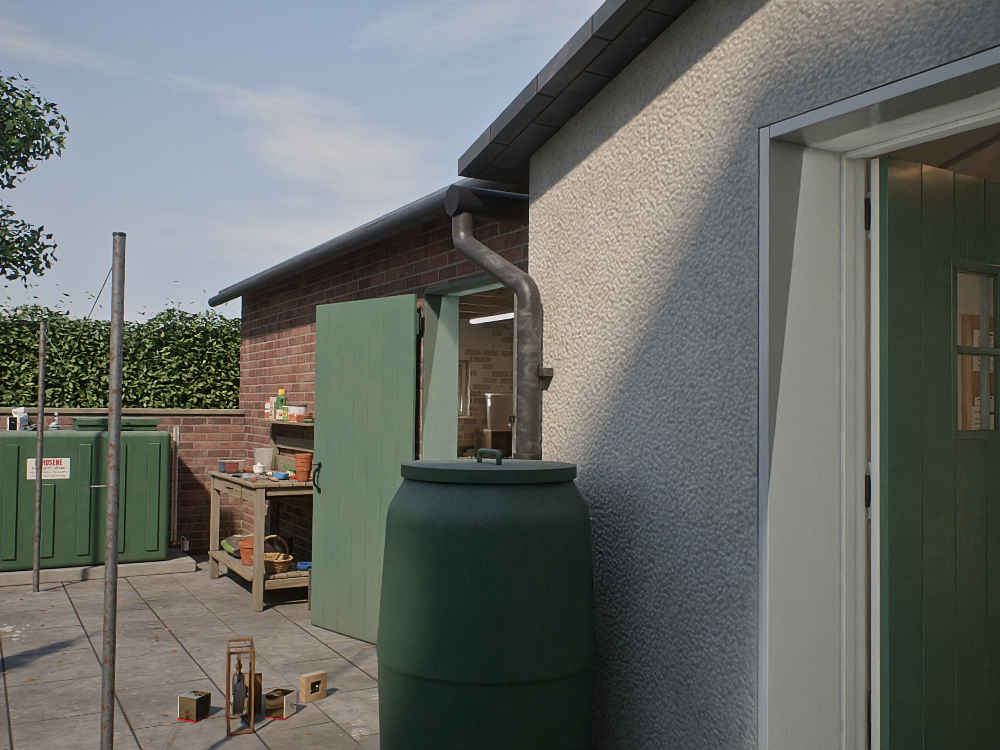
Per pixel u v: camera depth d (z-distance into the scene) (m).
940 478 2.111
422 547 2.083
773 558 1.906
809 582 1.957
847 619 1.995
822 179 2.003
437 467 2.140
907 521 2.043
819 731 1.962
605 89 2.436
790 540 1.931
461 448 9.847
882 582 2.016
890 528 2.011
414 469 2.163
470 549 2.040
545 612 2.061
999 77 1.558
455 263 4.956
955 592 2.132
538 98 2.456
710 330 2.064
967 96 1.654
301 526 7.140
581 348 2.502
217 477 7.287
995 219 2.250
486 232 4.658
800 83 1.854
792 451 1.940
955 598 2.132
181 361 9.525
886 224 2.031
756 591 1.923
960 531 2.147
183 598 6.639
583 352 2.493
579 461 2.496
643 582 2.246
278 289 7.856
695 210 2.117
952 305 2.145
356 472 5.579
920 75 1.618
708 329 2.069
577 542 2.151
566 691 2.088
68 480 7.296
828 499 1.991
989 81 1.578
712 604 2.036
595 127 2.471
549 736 2.059
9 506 7.075
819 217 1.996
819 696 1.964
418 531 2.094
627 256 2.335
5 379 8.779
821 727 1.965
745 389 1.965
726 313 2.021
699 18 2.122
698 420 2.090
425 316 5.281
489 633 2.021
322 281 6.863
